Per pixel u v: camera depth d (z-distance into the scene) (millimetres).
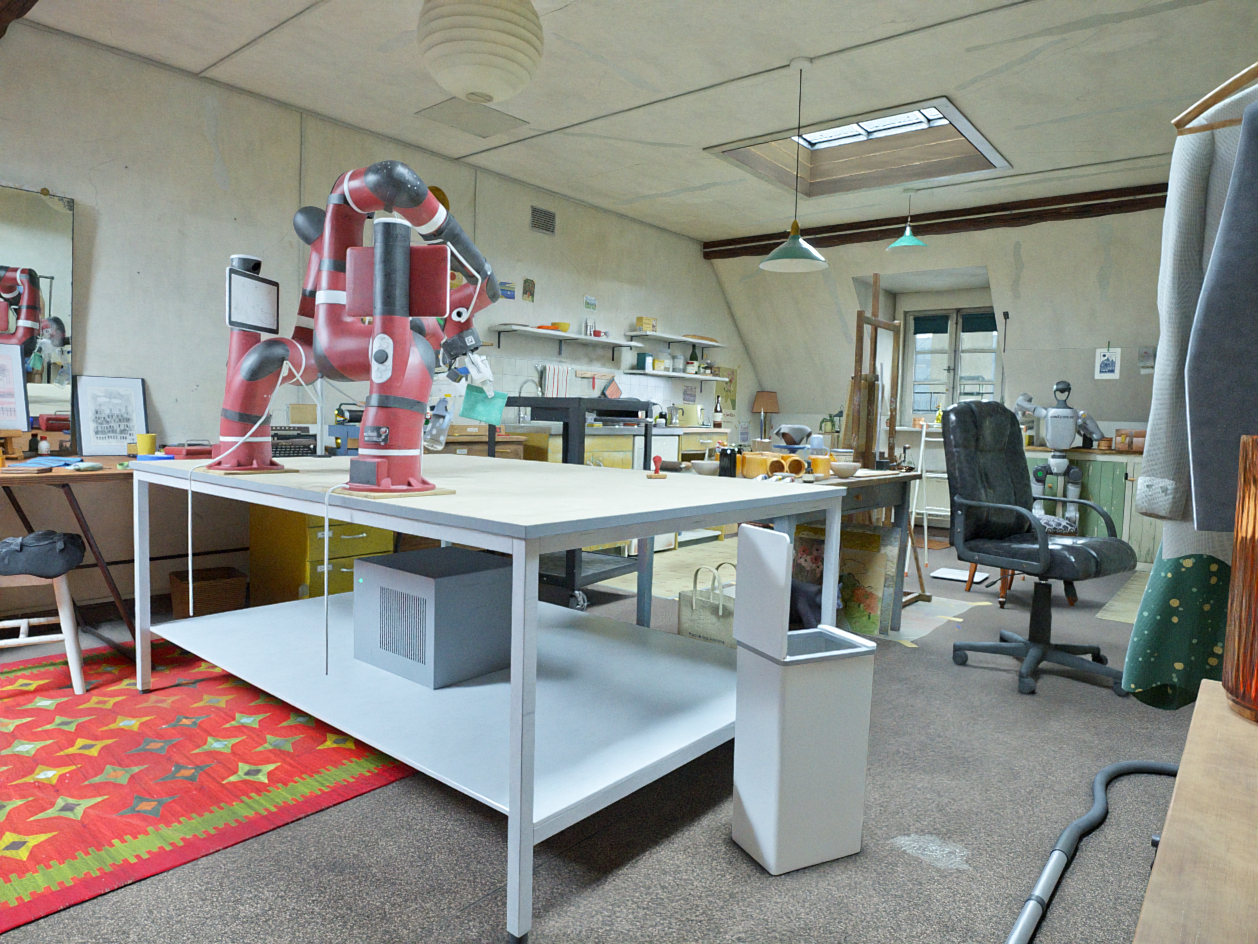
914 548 4399
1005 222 5335
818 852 1734
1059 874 1674
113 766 2081
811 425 7708
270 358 2213
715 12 2953
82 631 3294
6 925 1419
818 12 2926
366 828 1831
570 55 3350
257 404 2231
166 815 1843
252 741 2278
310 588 3226
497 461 3135
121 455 3418
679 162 4732
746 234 6529
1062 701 2821
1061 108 3717
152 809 1868
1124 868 1739
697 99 3780
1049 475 5870
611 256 5955
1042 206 5184
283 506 1934
